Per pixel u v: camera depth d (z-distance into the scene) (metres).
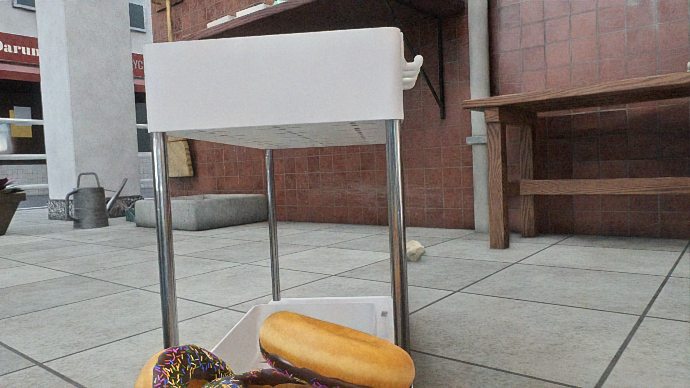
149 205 2.327
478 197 1.673
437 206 1.857
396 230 0.382
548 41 1.571
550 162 1.592
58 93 2.958
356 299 0.781
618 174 1.473
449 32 1.780
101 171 3.007
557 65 1.559
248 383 0.320
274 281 0.786
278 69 0.381
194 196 2.648
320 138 0.574
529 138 1.530
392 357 0.295
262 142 0.606
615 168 1.477
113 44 3.067
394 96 0.375
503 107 1.347
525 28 1.613
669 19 1.369
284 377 0.337
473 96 1.662
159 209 0.398
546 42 1.575
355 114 0.378
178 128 0.390
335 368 0.278
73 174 2.904
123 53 3.116
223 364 0.367
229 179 2.614
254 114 0.385
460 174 1.790
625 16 1.435
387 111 0.376
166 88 0.389
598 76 1.489
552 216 1.599
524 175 1.547
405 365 0.301
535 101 1.260
